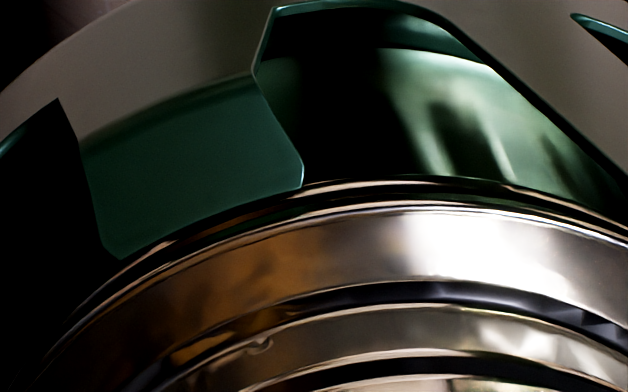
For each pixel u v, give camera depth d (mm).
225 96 121
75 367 128
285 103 143
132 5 143
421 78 146
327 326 123
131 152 123
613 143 110
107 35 140
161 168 122
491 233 123
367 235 123
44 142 159
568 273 125
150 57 131
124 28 139
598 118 113
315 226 122
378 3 131
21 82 145
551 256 124
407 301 124
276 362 121
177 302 125
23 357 137
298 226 122
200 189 122
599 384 121
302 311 125
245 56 124
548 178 133
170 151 122
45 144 159
